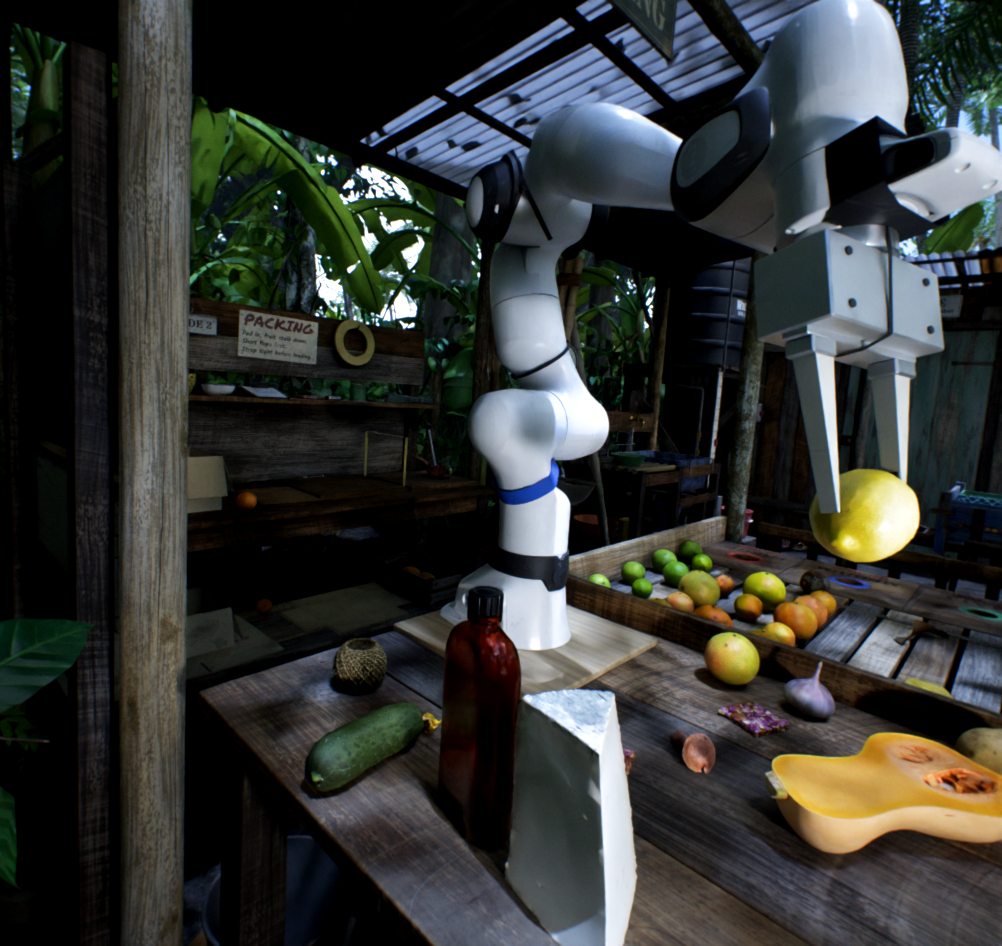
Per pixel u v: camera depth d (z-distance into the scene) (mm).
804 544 5188
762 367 5557
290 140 3992
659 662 870
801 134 407
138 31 671
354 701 705
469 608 503
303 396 2299
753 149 433
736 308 4918
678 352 5011
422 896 440
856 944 425
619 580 1345
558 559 865
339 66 2196
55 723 1918
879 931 437
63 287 982
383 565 2700
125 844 785
